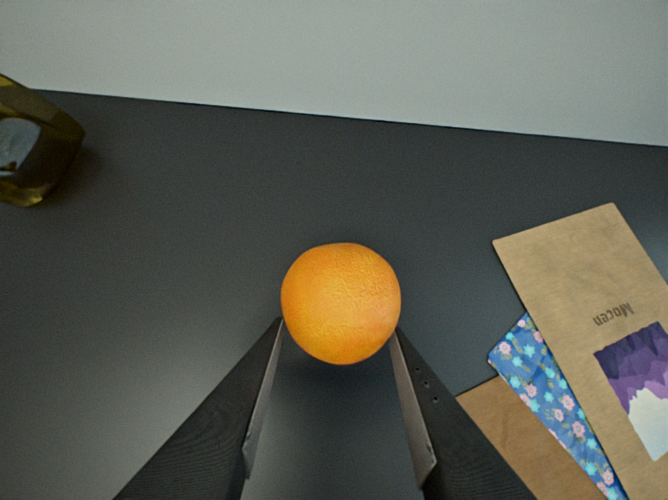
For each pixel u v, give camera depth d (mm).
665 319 277
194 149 269
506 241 281
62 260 223
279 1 198
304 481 199
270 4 200
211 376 211
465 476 91
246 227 252
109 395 199
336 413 215
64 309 212
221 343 219
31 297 212
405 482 207
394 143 304
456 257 270
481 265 271
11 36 220
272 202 263
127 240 234
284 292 147
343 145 294
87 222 234
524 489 89
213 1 198
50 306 212
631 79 264
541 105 293
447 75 257
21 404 191
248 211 257
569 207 308
